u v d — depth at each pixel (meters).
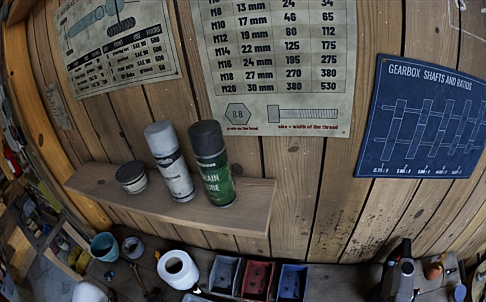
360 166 0.453
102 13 0.347
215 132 0.365
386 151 0.414
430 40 0.259
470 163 0.361
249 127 0.458
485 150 0.324
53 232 0.888
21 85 0.450
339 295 0.629
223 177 0.419
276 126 0.442
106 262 0.799
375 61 0.320
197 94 0.439
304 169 0.499
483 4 0.135
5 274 0.800
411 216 0.520
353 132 0.414
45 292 1.032
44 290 1.048
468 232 0.515
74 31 0.380
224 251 0.866
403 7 0.247
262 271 0.768
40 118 0.586
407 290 0.387
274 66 0.366
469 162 0.360
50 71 0.485
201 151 0.373
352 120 0.399
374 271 0.676
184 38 0.369
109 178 0.593
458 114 0.311
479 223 0.473
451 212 0.475
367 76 0.341
